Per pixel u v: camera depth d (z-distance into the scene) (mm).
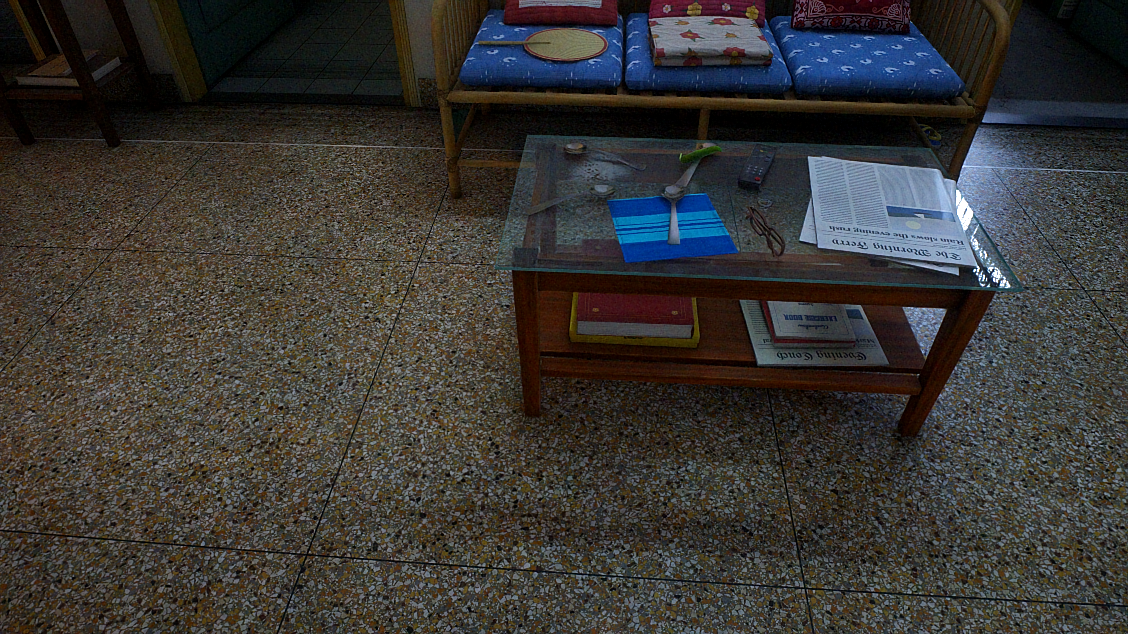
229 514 1346
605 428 1502
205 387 1598
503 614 1196
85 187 2274
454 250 1993
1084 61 3039
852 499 1363
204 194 2233
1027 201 2175
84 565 1264
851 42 2060
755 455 1445
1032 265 1926
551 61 1959
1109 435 1476
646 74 1931
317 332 1737
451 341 1710
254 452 1458
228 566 1264
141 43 2617
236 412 1541
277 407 1552
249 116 2657
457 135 2491
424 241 2027
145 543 1299
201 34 2773
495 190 2237
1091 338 1703
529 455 1449
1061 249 1982
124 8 2475
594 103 1956
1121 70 2965
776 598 1213
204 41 2796
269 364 1653
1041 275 1892
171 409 1548
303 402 1562
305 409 1547
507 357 1667
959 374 1615
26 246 2025
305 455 1452
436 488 1389
